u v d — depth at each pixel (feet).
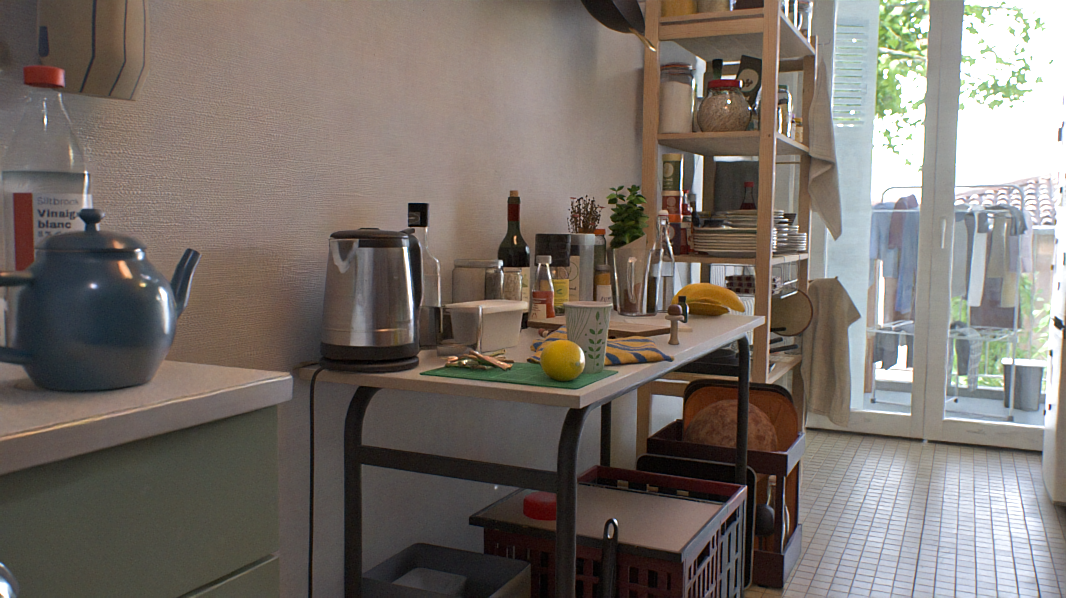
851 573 8.721
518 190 7.279
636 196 8.453
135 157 3.933
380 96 5.533
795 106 14.619
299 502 5.020
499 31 6.870
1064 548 9.474
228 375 2.709
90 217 2.484
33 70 2.810
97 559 2.209
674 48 10.856
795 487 9.008
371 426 5.603
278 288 4.789
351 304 4.739
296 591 5.031
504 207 7.074
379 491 5.712
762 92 9.091
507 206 6.828
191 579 2.486
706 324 7.326
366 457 4.942
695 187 11.957
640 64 9.784
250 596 2.698
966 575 8.704
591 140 8.625
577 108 8.286
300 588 5.061
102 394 2.393
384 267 4.767
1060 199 10.974
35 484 2.052
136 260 2.486
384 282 4.765
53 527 2.098
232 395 2.539
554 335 5.411
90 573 2.193
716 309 7.939
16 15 3.418
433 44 6.045
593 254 7.813
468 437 6.719
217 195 4.371
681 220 9.764
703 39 10.329
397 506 5.905
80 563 2.167
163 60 4.045
